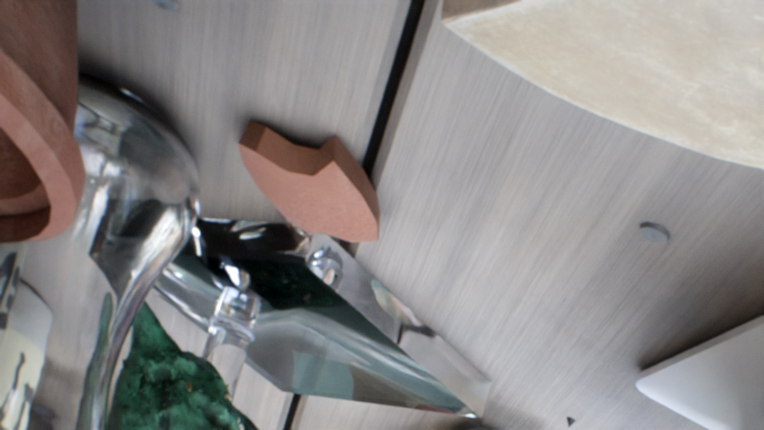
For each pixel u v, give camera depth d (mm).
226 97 468
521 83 404
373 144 1082
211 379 564
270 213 529
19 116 368
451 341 569
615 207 442
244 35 433
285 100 457
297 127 469
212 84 465
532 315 524
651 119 329
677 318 488
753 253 437
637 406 560
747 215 421
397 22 403
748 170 402
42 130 375
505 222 473
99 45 469
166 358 560
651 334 505
